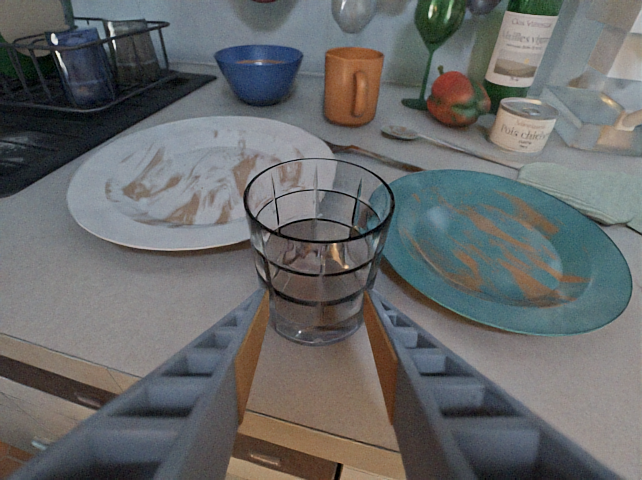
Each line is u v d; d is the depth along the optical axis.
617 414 0.189
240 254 0.284
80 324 0.225
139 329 0.224
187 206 0.325
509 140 0.446
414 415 0.075
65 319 0.228
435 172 0.364
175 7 0.708
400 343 0.098
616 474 0.052
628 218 0.336
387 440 0.177
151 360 0.207
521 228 0.315
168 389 0.077
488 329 0.233
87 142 0.427
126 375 0.199
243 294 0.251
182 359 0.090
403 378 0.085
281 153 0.408
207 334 0.103
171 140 0.415
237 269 0.270
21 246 0.282
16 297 0.240
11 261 0.268
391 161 0.409
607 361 0.215
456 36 0.618
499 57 0.522
